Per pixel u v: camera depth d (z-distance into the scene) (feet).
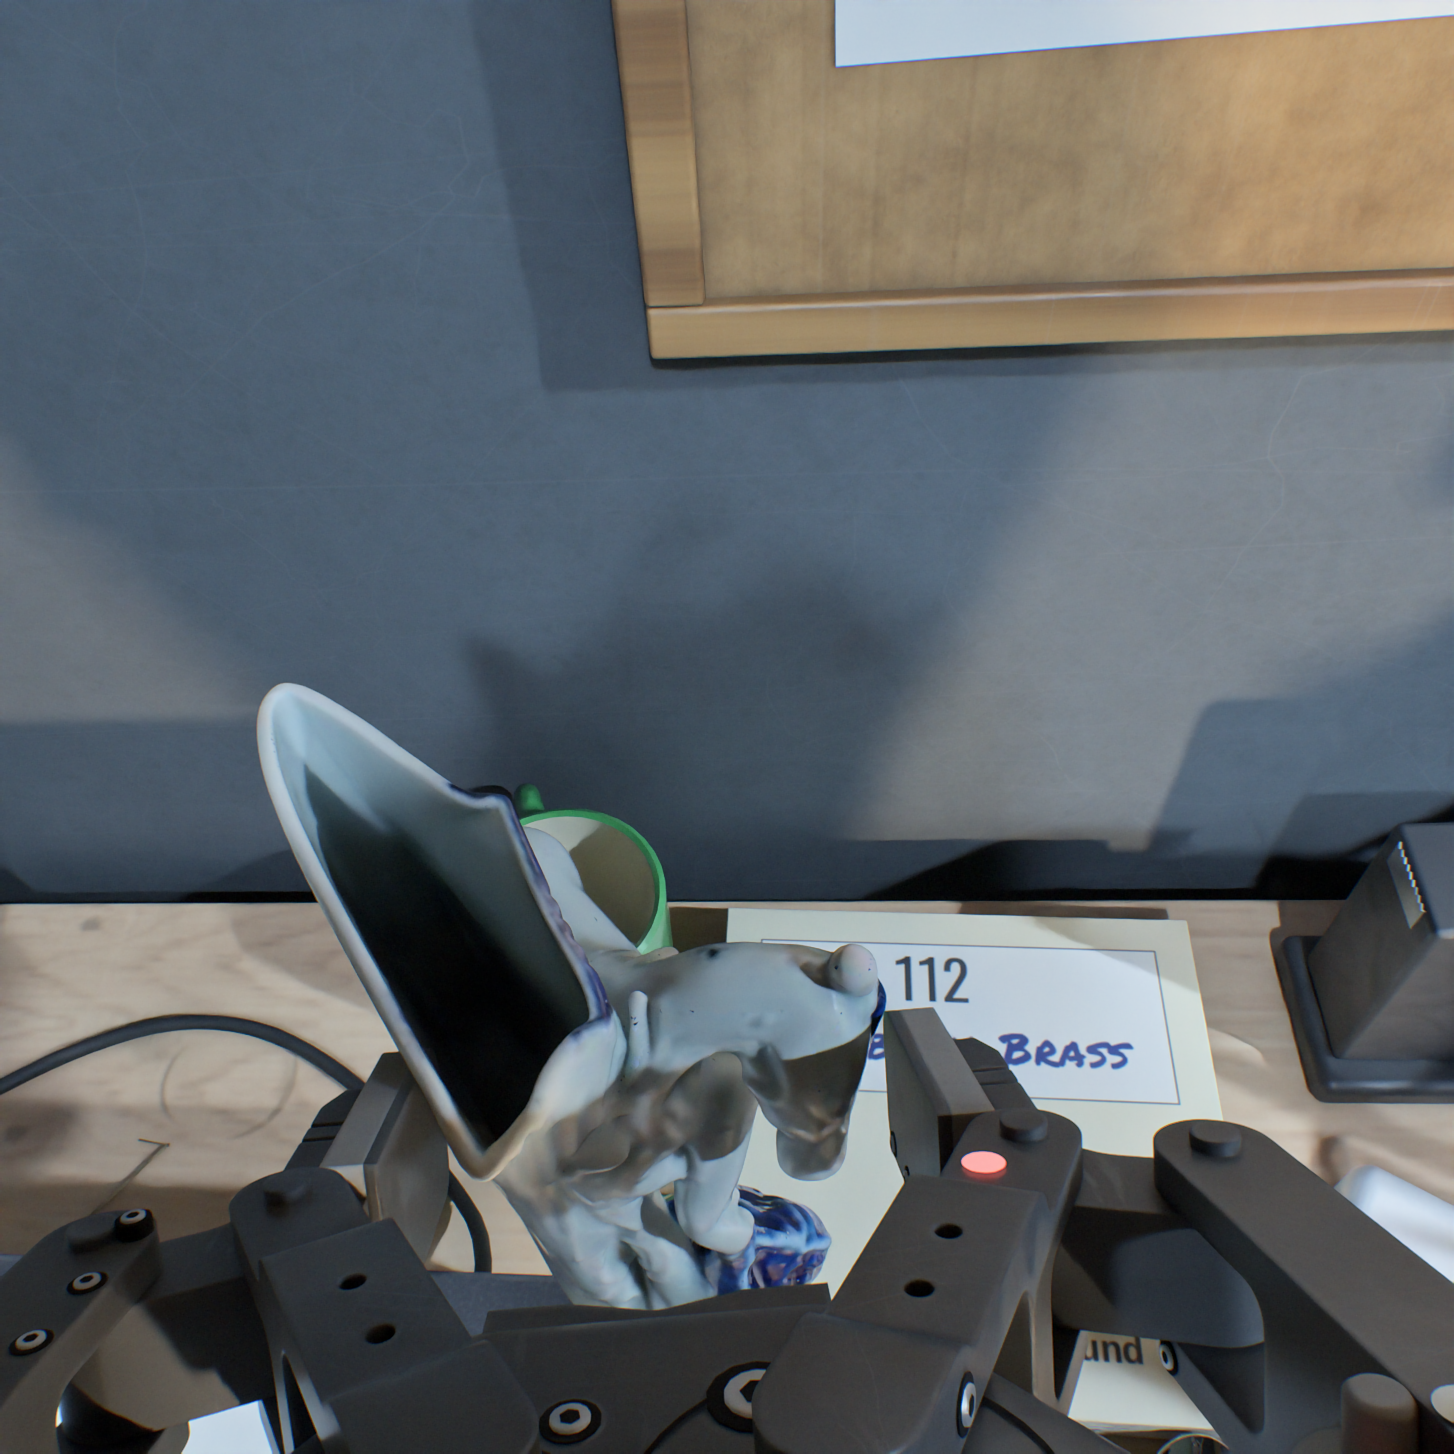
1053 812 1.780
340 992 1.827
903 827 1.824
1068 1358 0.425
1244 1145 0.428
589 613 1.490
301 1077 1.753
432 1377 0.301
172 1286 0.424
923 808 1.784
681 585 1.447
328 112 1.029
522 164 1.057
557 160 1.054
